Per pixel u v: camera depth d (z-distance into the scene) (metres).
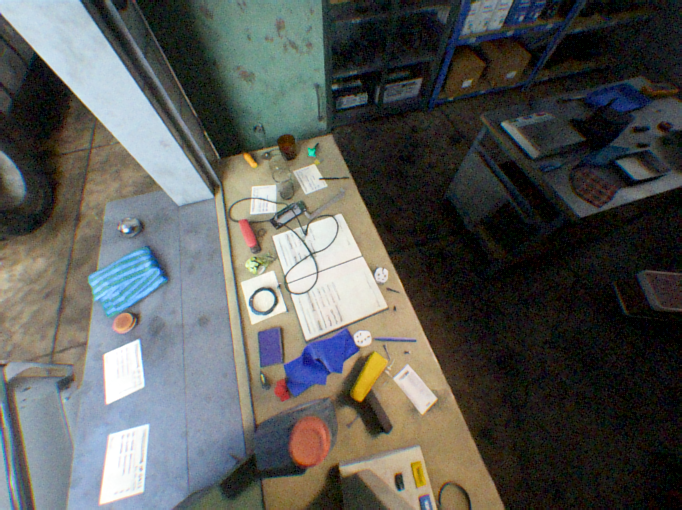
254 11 0.893
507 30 2.312
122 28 0.611
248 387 0.738
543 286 1.891
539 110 1.497
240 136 1.294
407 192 2.313
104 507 0.630
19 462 0.766
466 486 0.644
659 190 1.214
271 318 0.843
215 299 0.874
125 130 0.750
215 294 0.882
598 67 3.044
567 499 1.345
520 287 1.889
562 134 1.303
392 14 1.937
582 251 2.025
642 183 1.234
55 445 1.054
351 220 1.022
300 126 1.327
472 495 0.636
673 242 2.057
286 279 0.896
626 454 1.431
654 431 1.479
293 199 1.073
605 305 1.823
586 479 1.382
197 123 1.155
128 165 2.490
